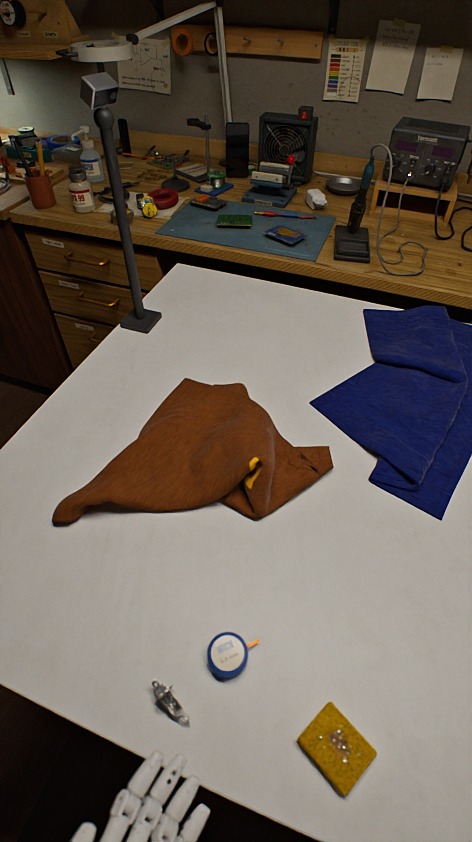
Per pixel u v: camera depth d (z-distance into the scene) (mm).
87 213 1111
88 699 411
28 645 443
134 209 1127
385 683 424
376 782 370
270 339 794
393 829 349
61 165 1364
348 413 665
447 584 491
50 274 1253
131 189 1224
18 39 1233
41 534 528
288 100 1244
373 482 580
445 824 350
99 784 951
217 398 675
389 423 639
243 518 547
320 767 370
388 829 349
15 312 1437
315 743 379
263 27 1134
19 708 1047
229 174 1282
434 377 712
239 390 677
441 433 620
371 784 369
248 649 444
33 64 1410
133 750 385
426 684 423
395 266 940
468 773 374
